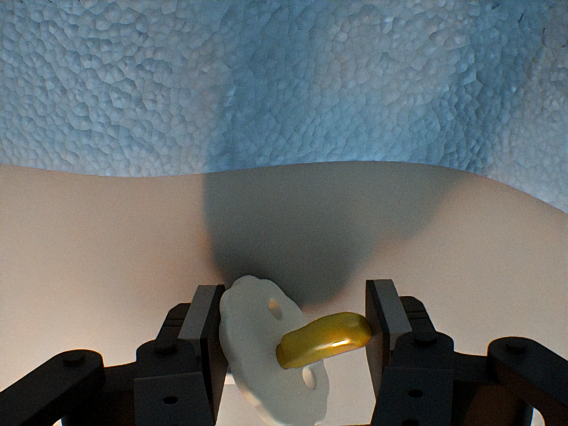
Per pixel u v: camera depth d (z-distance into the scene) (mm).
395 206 172
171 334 150
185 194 164
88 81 138
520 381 112
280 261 178
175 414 97
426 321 151
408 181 168
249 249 175
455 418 124
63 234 167
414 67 144
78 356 124
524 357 118
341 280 183
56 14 131
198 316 150
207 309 154
